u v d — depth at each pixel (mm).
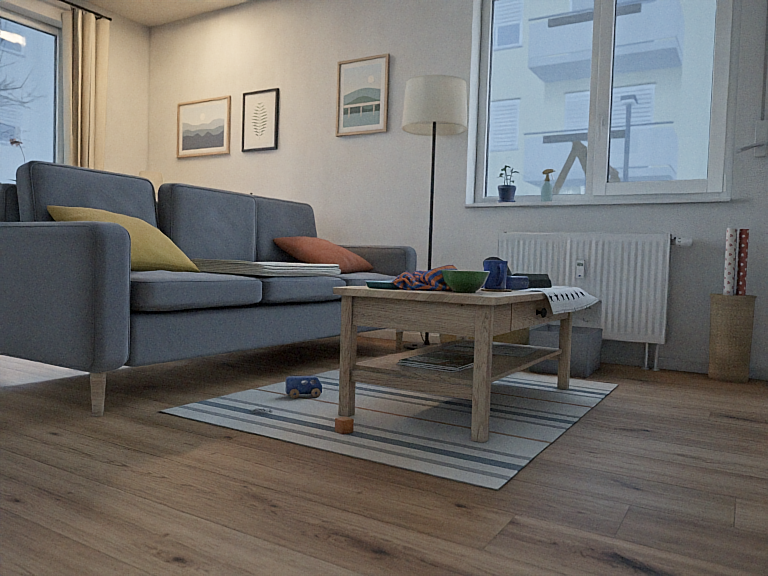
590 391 2466
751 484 1457
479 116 3767
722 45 3068
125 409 1969
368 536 1117
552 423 1942
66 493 1270
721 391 2583
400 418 1944
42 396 2108
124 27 4930
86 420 1826
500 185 3559
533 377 2737
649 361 3152
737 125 2942
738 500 1352
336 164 4166
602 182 3379
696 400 2387
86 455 1512
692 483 1451
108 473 1393
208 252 2844
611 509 1279
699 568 1037
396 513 1223
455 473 1451
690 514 1266
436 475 1439
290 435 1719
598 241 3168
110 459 1488
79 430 1721
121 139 4956
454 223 3720
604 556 1069
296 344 3587
